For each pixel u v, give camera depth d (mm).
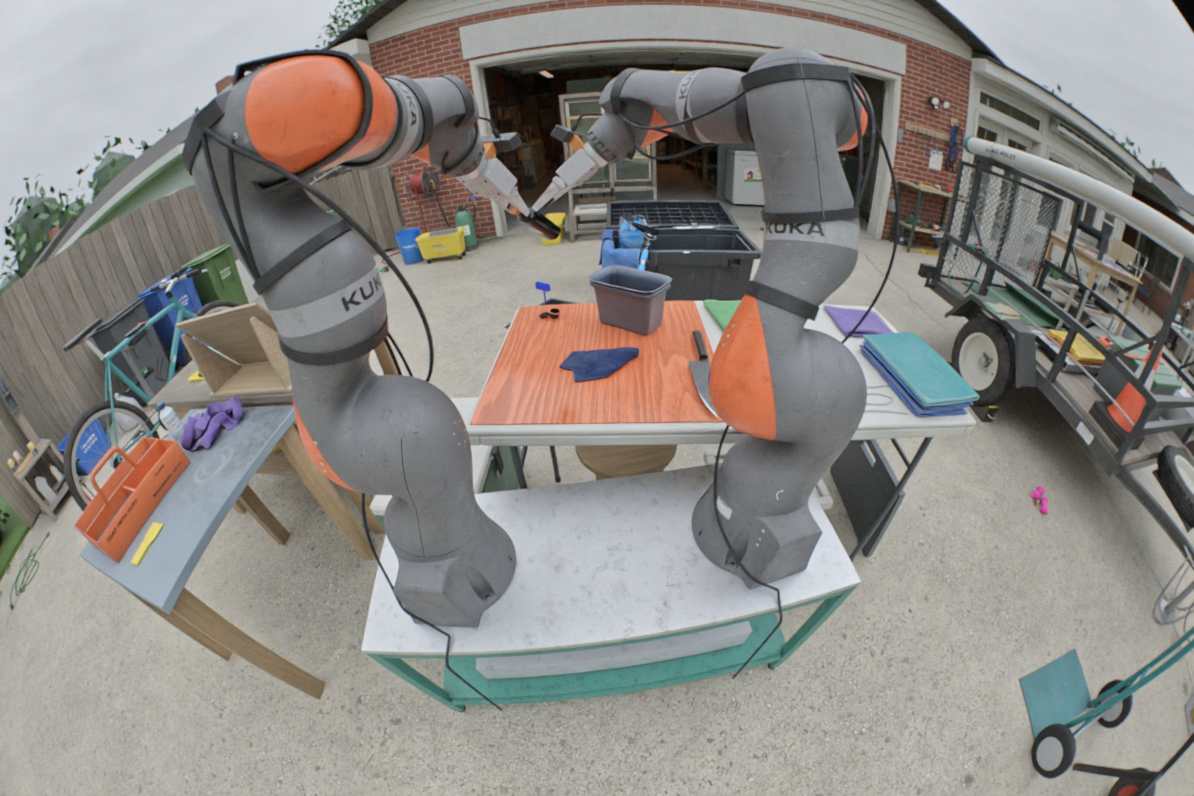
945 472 1473
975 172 1496
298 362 394
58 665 768
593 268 3594
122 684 855
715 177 6046
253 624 1203
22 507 1365
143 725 754
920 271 2123
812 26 2780
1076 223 1374
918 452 891
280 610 1262
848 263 446
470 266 3997
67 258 1767
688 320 1148
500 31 3217
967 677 810
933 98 2805
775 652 943
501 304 3146
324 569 1415
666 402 871
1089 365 1157
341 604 1297
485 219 4716
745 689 995
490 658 926
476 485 1225
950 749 659
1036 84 1974
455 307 3204
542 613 697
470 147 647
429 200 4569
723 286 2427
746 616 657
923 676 873
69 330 1933
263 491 1766
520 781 850
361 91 272
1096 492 1112
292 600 1300
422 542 595
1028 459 1410
